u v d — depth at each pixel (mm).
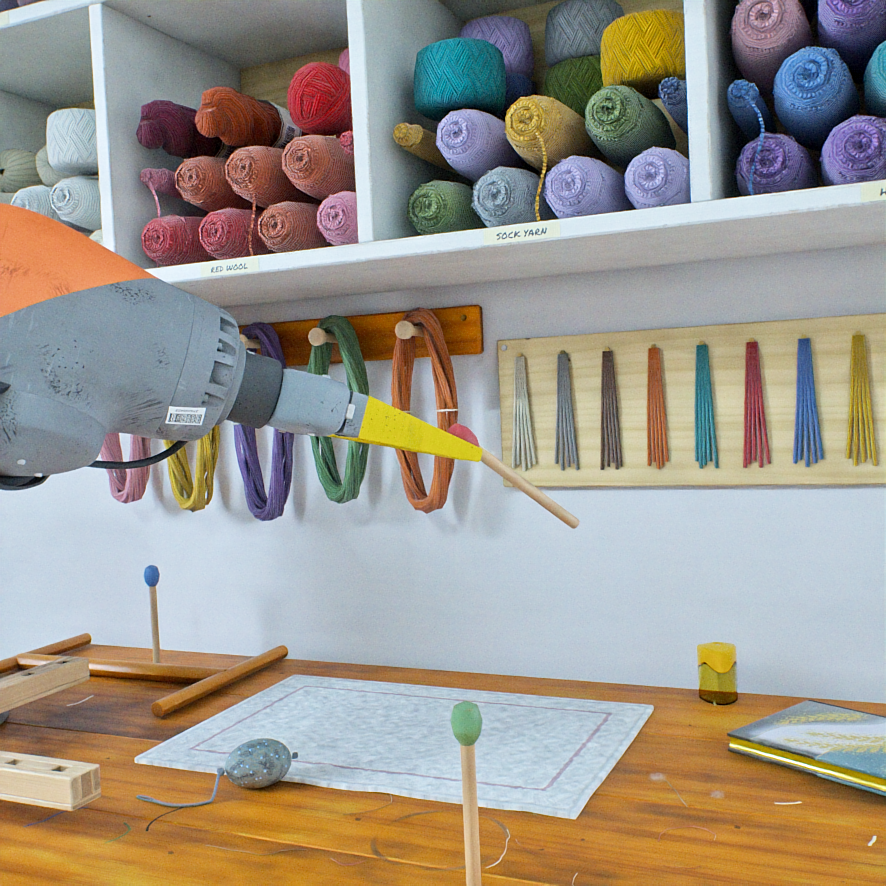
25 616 1583
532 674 1239
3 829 836
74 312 603
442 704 1107
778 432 1093
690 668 1159
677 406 1136
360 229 998
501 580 1249
